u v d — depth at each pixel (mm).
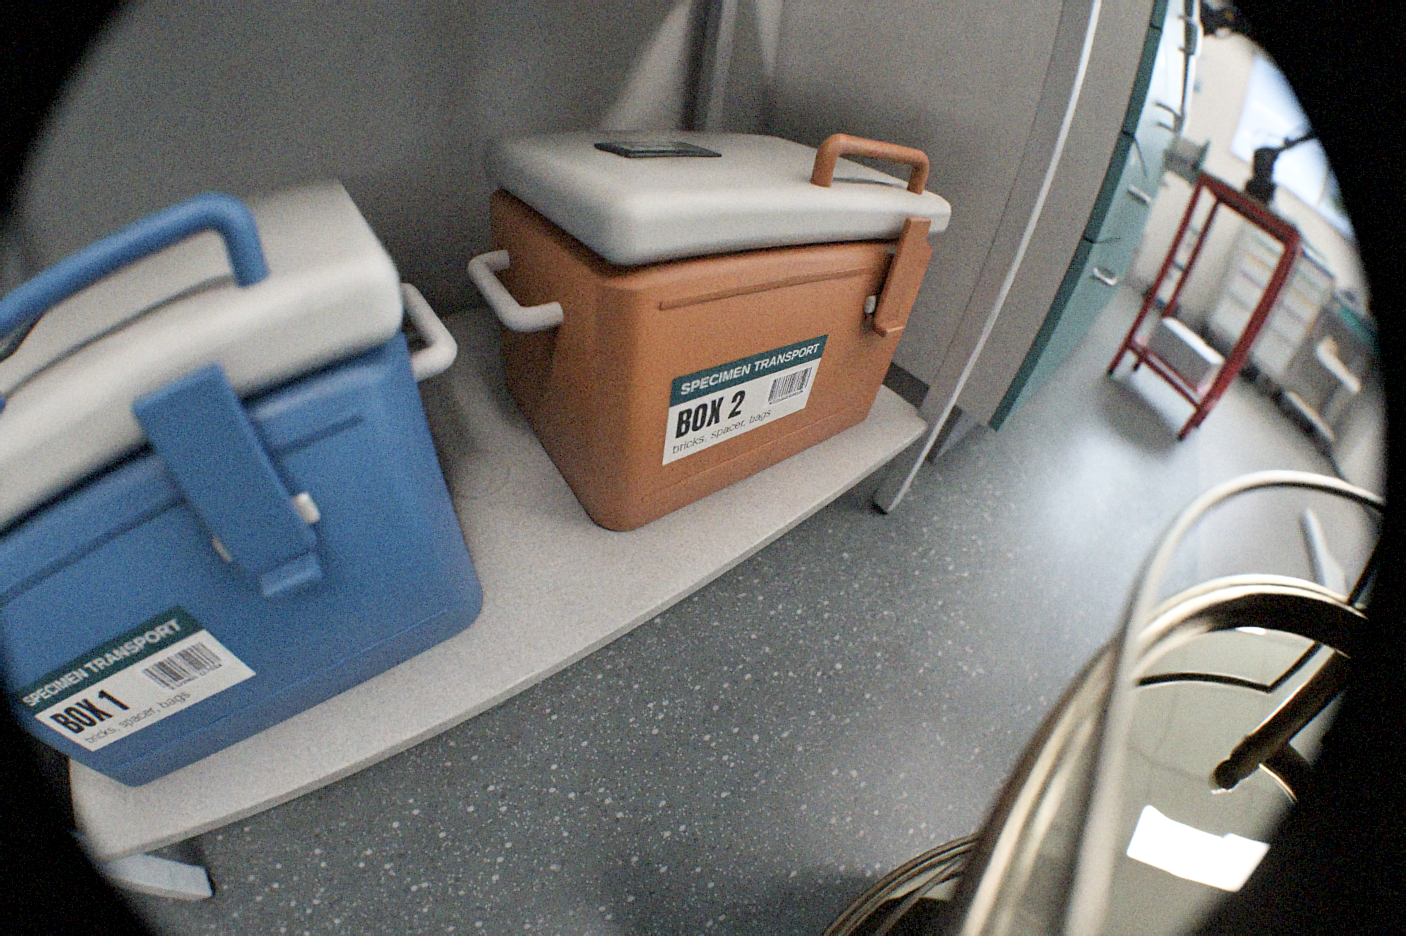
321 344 147
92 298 125
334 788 324
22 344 95
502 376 526
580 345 292
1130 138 331
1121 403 1056
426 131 464
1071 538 655
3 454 63
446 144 489
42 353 91
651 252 236
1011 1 352
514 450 444
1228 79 1218
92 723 117
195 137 288
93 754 119
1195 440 995
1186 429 938
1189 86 507
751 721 438
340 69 353
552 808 357
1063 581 588
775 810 372
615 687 453
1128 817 71
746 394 359
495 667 294
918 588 571
